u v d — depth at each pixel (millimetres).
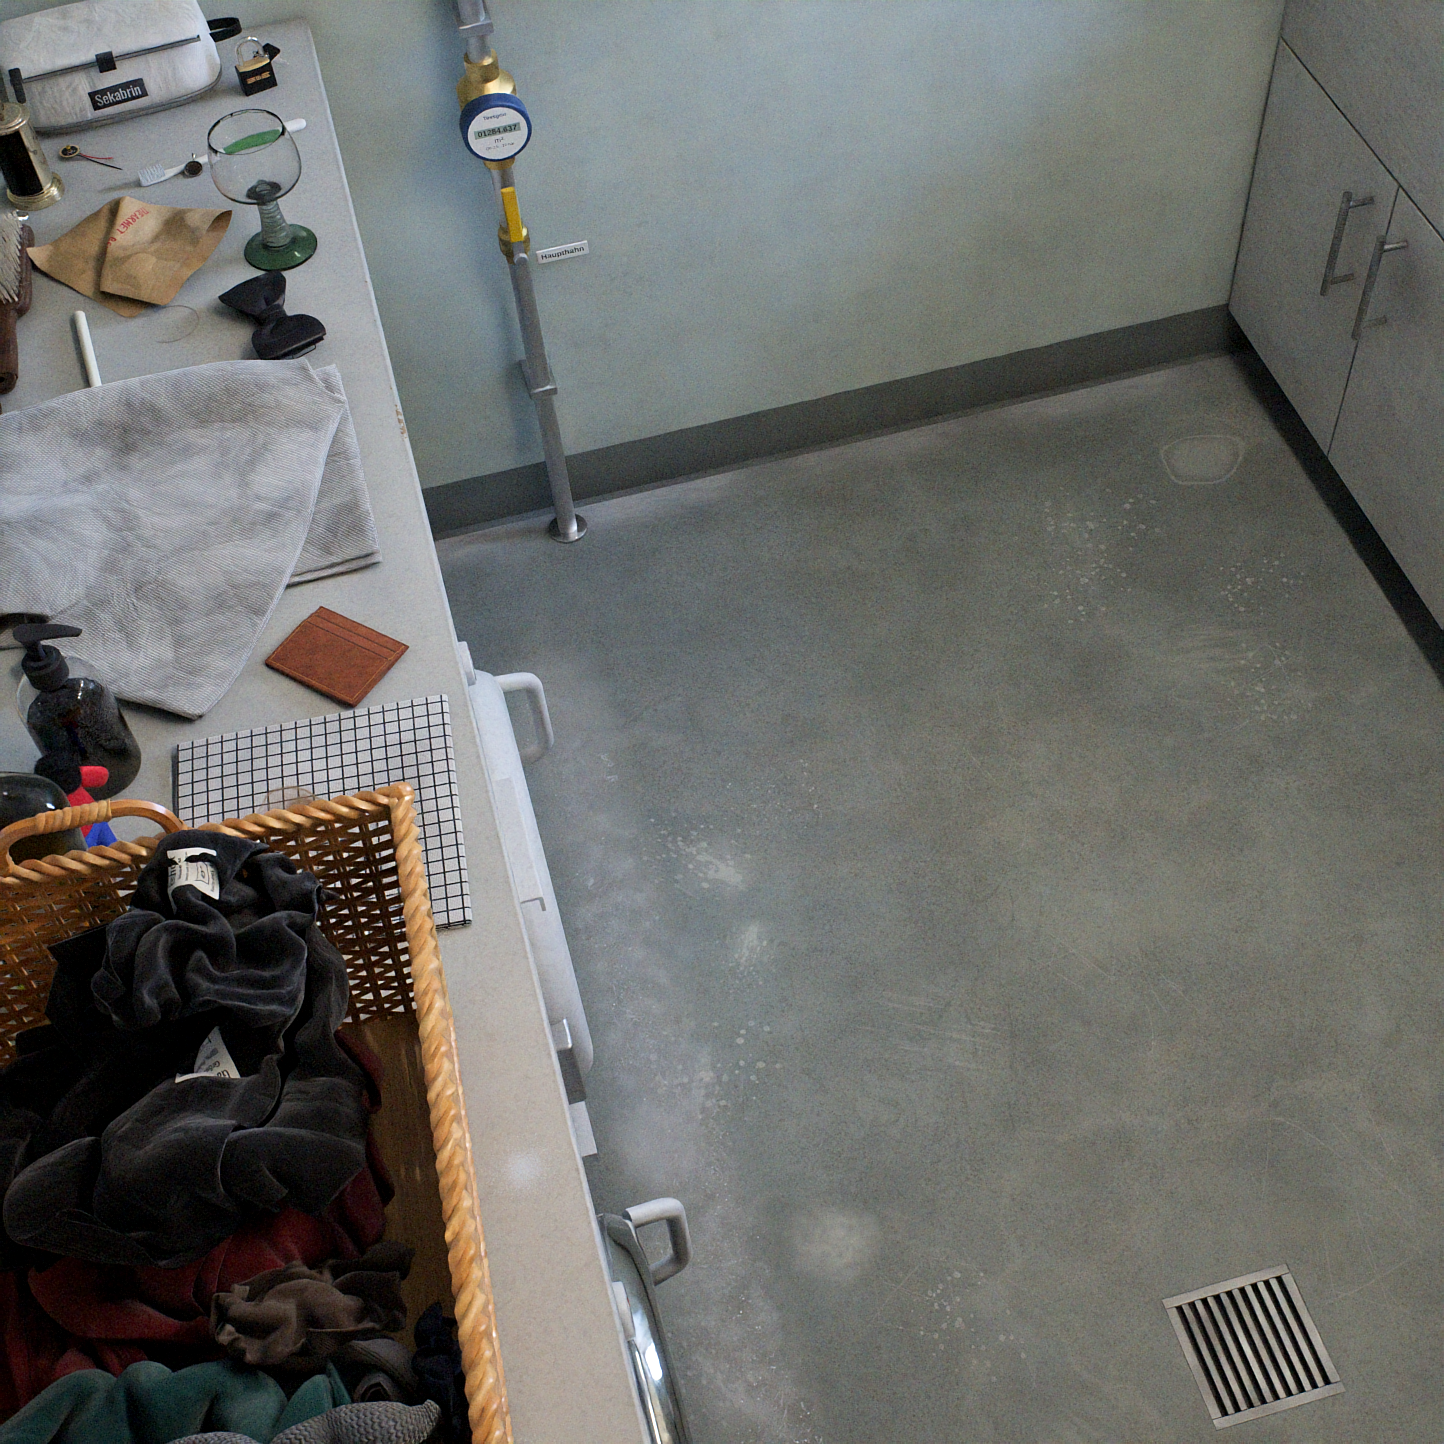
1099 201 2786
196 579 1676
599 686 2744
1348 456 2744
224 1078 1153
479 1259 1218
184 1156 1090
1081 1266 2185
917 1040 2371
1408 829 2519
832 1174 2270
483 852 1502
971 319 2899
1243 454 2952
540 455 2878
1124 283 2926
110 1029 1235
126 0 2116
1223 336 3075
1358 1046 2333
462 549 2923
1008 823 2560
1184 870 2500
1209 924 2449
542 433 2759
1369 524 2850
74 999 1224
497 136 2310
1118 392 3051
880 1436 2082
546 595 2856
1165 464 2949
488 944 1451
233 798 1539
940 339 2914
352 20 2261
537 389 2684
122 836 1531
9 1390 1175
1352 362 2667
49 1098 1224
